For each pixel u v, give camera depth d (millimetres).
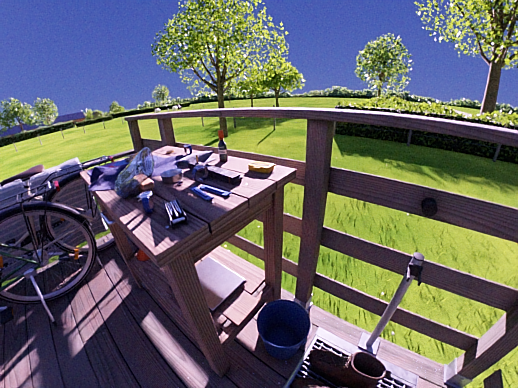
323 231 819
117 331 903
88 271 1179
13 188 995
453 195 472
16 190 1007
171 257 365
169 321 979
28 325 846
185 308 493
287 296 1109
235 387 696
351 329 887
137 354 805
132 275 1159
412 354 719
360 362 661
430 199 506
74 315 956
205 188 578
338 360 675
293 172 682
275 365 773
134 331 913
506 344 401
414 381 618
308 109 586
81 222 1067
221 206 486
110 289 1156
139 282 1160
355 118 504
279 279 924
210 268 974
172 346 855
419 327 668
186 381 713
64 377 651
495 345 426
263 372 749
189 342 878
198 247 480
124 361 768
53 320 858
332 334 878
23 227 1075
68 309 987
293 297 1099
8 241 988
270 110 662
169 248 357
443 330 601
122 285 1191
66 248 1244
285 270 1071
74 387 623
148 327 940
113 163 928
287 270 1060
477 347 500
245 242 1206
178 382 707
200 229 409
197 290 494
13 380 575
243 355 821
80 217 1049
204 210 473
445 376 596
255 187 573
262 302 869
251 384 705
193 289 481
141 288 1177
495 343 426
